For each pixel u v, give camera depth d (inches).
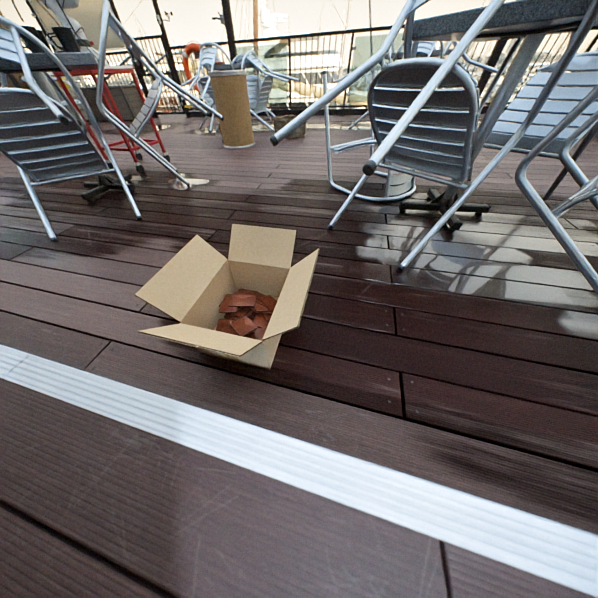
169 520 9.23
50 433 11.72
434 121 27.60
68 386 13.42
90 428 11.82
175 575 8.20
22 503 9.79
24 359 14.85
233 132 98.18
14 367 14.49
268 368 24.96
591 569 7.85
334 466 10.20
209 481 10.07
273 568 8.23
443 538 8.53
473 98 22.18
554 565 7.97
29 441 11.50
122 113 183.23
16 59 36.52
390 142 18.36
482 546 8.32
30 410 12.60
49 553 8.71
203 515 9.30
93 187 69.31
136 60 170.17
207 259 27.06
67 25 59.50
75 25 60.02
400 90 27.07
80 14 160.12
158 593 8.07
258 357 23.22
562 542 8.33
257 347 21.32
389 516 9.01
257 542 8.70
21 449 11.26
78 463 10.74
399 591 7.76
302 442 10.89
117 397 12.79
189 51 155.70
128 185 65.76
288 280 25.01
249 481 10.02
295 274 24.49
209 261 27.16
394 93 28.15
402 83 26.44
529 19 23.23
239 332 25.50
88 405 12.57
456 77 21.69
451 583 7.83
